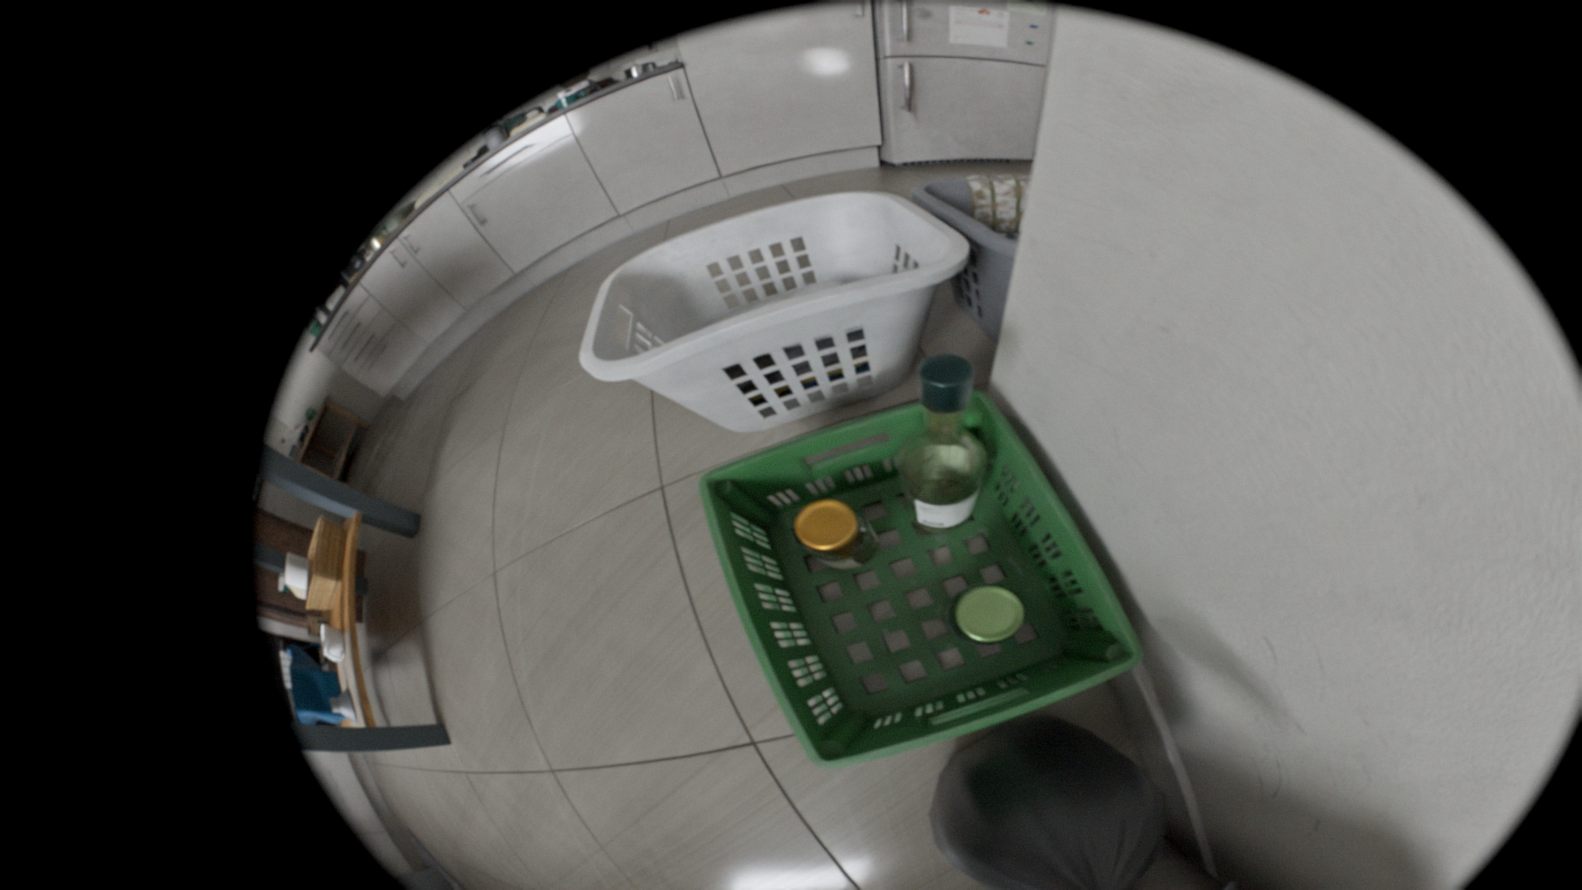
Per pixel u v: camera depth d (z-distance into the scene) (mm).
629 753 425
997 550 498
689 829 392
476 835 289
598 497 536
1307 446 125
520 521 526
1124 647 325
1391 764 89
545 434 578
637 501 532
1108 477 302
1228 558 208
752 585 361
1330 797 131
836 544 383
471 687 430
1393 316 53
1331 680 143
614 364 284
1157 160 79
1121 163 95
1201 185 77
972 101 548
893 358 480
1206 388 165
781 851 390
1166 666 331
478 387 653
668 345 287
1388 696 102
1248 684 219
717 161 652
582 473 549
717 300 516
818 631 471
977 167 945
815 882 374
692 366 340
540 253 651
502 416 604
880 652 464
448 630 459
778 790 421
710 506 348
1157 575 295
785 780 427
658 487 538
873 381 524
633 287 386
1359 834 91
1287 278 84
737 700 456
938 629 484
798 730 294
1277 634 182
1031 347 301
